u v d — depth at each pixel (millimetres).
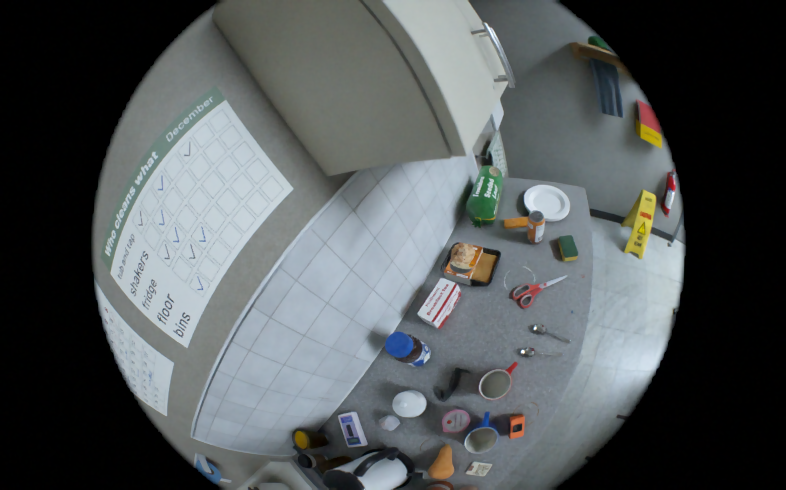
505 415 289
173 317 174
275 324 344
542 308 430
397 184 533
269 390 327
